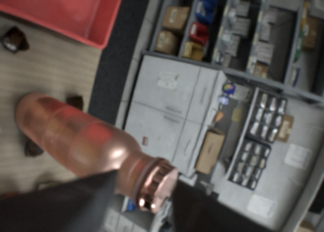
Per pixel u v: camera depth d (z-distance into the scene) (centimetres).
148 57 187.8
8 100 24.8
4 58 22.2
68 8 27.9
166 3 182.4
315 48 148.5
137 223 198.9
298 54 130.8
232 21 164.7
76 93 36.7
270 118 164.1
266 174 177.2
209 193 184.2
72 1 28.0
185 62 176.1
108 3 31.8
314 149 153.7
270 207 174.2
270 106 173.7
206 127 166.2
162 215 201.4
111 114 188.9
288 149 166.2
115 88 181.1
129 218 203.6
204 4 170.9
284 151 168.5
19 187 30.4
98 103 167.7
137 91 194.9
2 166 26.4
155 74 184.7
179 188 6.0
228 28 172.7
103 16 32.2
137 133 196.3
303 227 139.3
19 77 25.3
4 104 24.4
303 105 158.4
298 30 125.6
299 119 160.8
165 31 185.9
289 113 165.5
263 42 170.6
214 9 184.8
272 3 165.0
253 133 182.6
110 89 175.5
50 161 35.8
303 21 125.5
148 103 189.3
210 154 167.6
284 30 162.3
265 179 177.6
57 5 26.0
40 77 28.6
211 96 160.3
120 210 213.2
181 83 172.7
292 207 163.0
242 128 188.6
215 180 203.0
